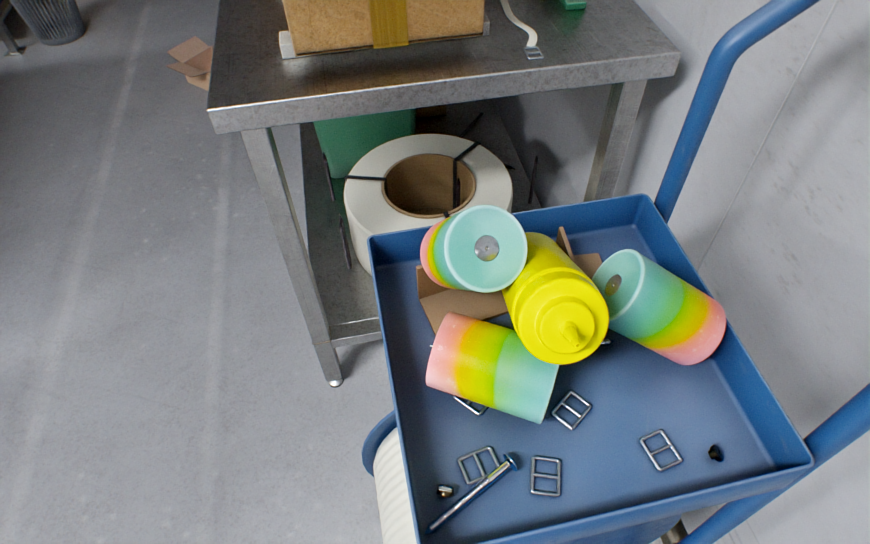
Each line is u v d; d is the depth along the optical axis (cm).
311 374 137.2
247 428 128.4
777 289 74.1
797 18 63.4
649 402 49.2
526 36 82.1
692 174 89.0
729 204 81.1
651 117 98.2
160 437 127.1
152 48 236.0
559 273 40.5
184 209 173.9
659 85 94.0
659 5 90.0
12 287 154.8
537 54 78.9
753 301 79.3
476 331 45.6
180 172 185.0
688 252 93.8
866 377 62.2
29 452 124.9
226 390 134.5
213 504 117.7
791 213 69.4
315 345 119.8
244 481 120.7
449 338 45.2
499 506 43.7
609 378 50.7
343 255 135.0
